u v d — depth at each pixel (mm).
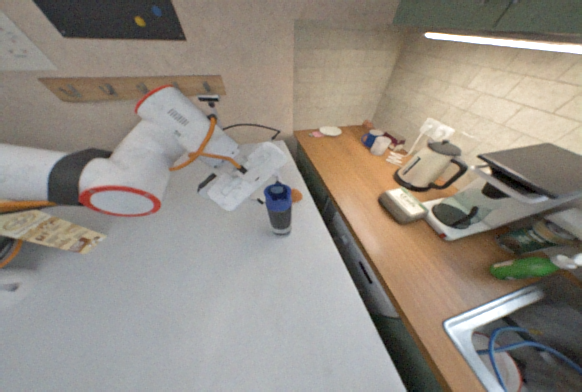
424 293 463
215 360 355
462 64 658
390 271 500
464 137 705
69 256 491
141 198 226
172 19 596
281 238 558
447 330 405
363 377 346
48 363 343
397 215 617
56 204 195
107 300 421
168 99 238
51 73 632
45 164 186
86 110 750
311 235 570
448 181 631
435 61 744
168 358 354
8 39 545
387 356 370
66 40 579
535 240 491
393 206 624
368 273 581
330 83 923
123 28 584
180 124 253
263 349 370
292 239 557
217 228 575
